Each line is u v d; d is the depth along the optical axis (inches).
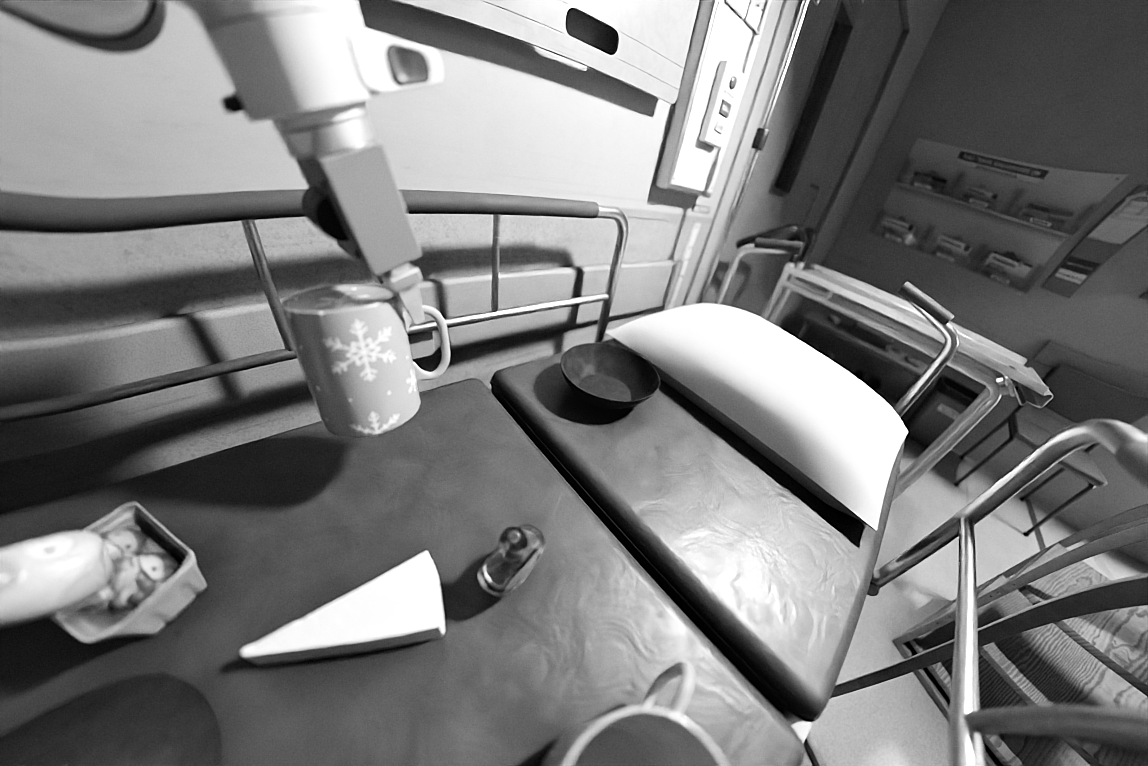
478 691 9.01
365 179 7.71
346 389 10.14
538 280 27.80
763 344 22.52
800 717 9.93
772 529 15.80
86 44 5.43
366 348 9.95
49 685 6.45
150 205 9.31
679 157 29.01
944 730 28.02
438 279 22.47
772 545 15.03
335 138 7.12
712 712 9.37
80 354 11.34
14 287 9.80
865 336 81.41
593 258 31.75
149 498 10.80
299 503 12.57
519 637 10.48
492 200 18.31
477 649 9.95
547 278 28.31
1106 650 20.80
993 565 48.00
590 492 16.80
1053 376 56.97
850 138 58.86
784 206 55.28
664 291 41.66
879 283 83.20
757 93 32.66
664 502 16.20
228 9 4.58
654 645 10.91
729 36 24.31
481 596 11.33
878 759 25.97
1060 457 10.82
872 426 18.06
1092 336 52.47
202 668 7.45
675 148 28.48
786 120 40.97
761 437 19.56
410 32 14.20
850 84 47.02
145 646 7.38
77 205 8.12
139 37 5.60
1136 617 23.73
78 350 11.23
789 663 10.80
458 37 15.59
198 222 10.67
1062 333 55.98
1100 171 46.94
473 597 11.24
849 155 63.31
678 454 19.18
